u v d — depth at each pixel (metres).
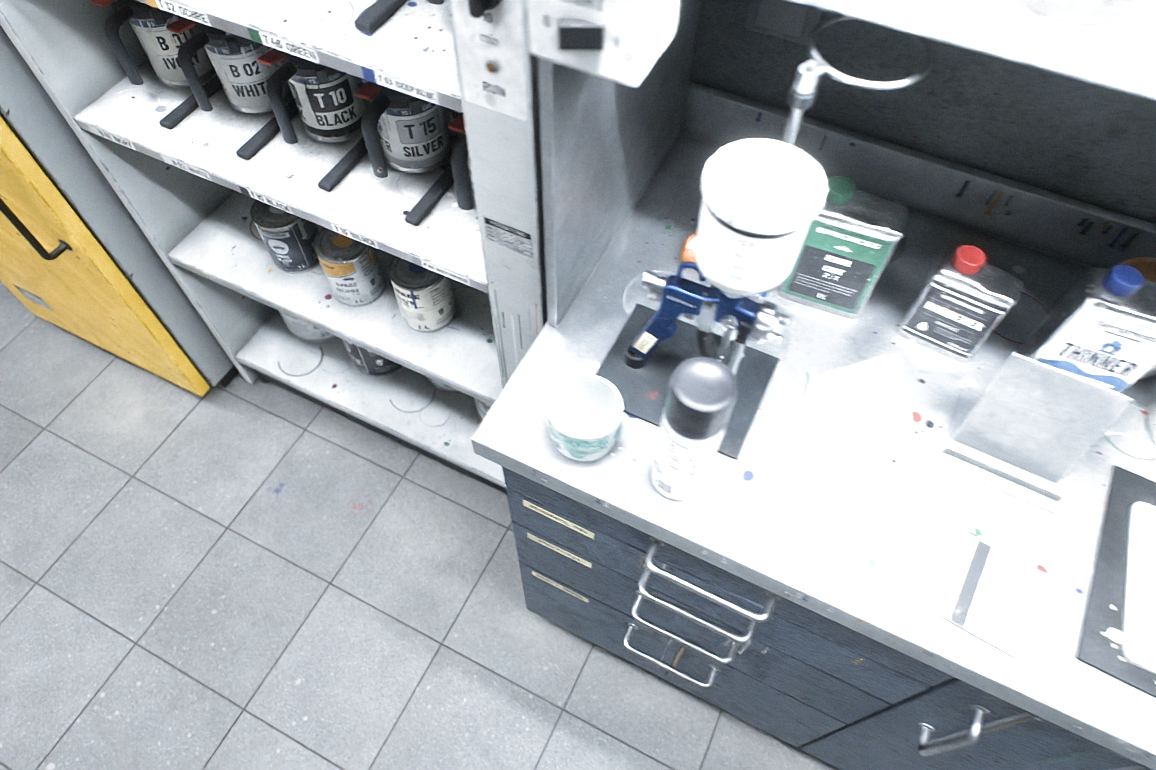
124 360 2.015
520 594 1.684
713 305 0.767
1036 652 0.753
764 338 0.765
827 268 0.921
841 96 1.032
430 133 1.122
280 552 1.733
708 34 1.050
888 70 0.974
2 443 1.879
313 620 1.650
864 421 0.843
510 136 0.801
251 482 1.827
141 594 1.678
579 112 0.741
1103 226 0.973
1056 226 1.003
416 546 1.742
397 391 1.793
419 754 1.509
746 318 0.762
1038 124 0.941
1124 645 0.748
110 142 1.321
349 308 1.460
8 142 1.217
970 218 1.053
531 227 0.906
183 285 1.613
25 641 1.621
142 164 1.397
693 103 1.115
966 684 0.829
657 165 1.109
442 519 1.779
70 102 1.229
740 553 0.806
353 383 1.804
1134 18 0.550
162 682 1.579
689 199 1.093
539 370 0.931
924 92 0.975
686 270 1.020
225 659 1.605
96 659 1.603
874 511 0.833
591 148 0.815
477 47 0.726
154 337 1.660
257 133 1.205
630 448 0.873
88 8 1.196
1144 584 0.778
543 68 0.646
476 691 1.574
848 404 0.848
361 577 1.702
